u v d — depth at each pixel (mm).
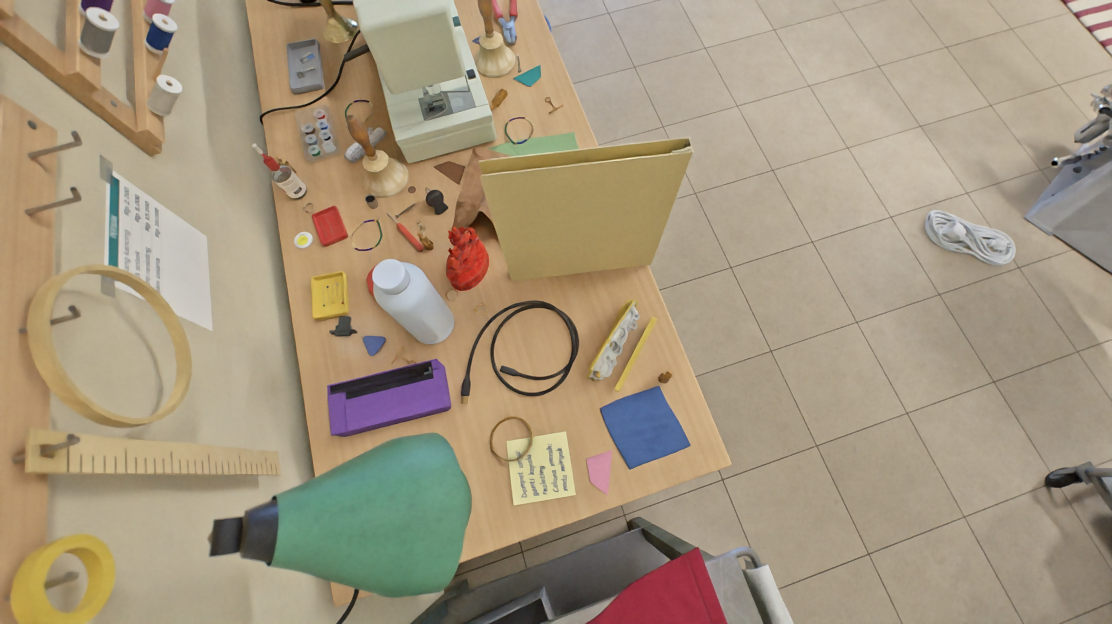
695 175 1774
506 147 922
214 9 965
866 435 1466
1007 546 1363
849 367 1535
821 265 1651
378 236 863
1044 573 1340
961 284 1624
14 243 401
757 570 685
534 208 622
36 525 353
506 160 555
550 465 729
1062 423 1472
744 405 1498
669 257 1666
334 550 355
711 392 1512
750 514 1396
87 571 363
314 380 778
